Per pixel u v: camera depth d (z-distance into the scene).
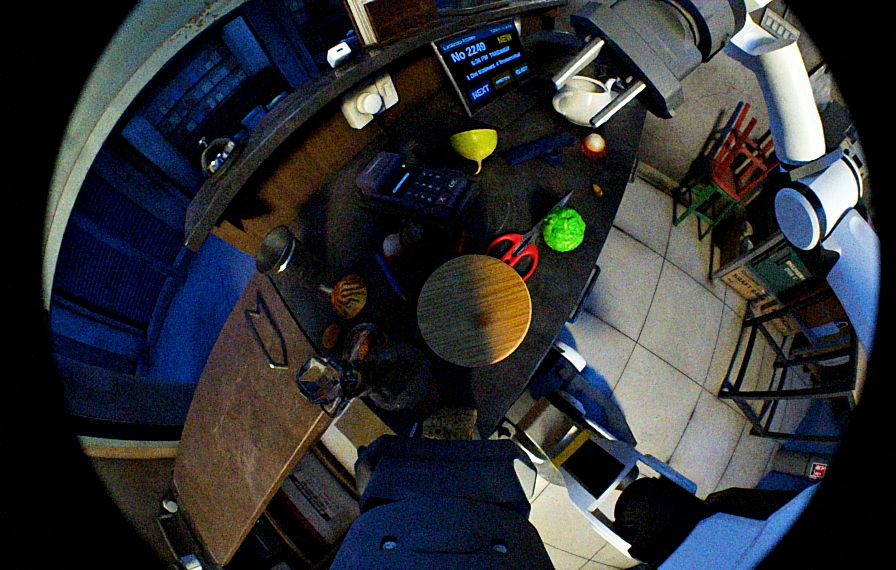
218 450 0.236
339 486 0.818
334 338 0.284
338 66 0.284
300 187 0.396
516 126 0.417
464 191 0.332
